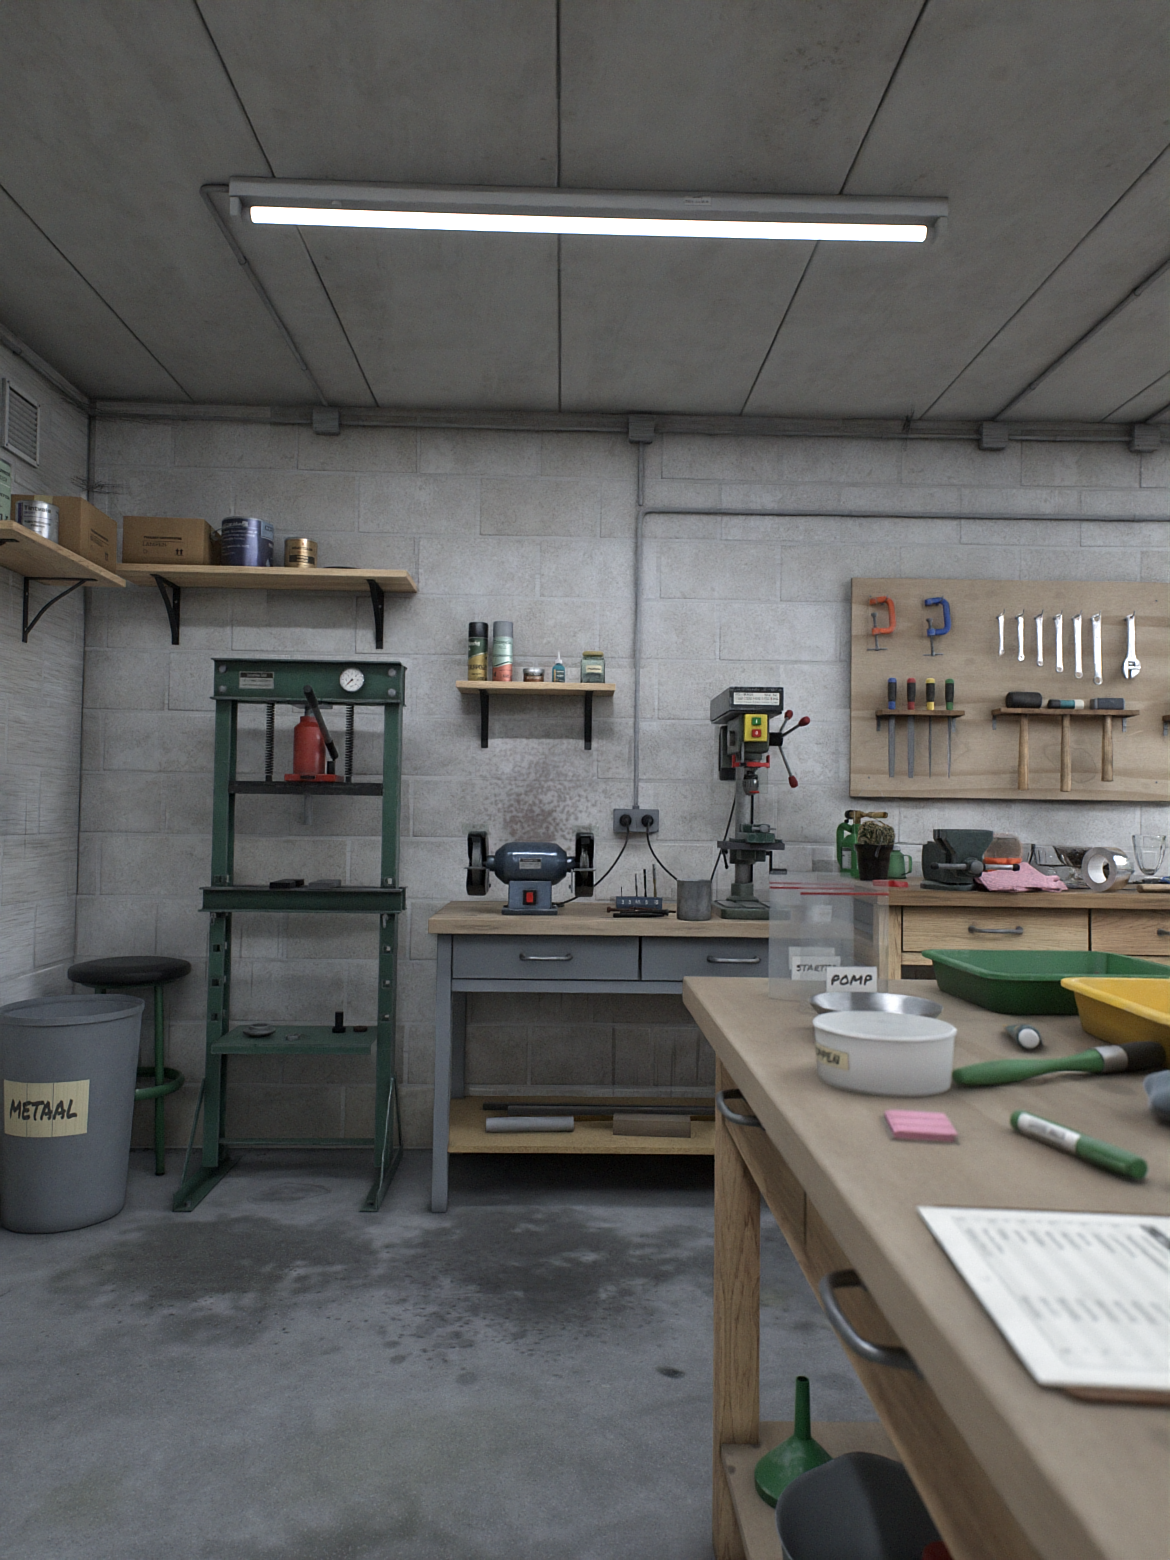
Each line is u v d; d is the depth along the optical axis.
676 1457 1.855
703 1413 1.989
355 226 2.474
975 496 3.609
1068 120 2.076
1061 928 2.930
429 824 3.530
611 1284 2.517
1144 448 3.586
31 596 3.173
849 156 2.189
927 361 3.153
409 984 3.512
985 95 2.006
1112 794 3.546
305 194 2.290
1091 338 2.998
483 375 3.294
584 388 3.381
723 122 2.087
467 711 3.545
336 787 3.177
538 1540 1.643
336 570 3.308
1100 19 1.821
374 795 3.272
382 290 2.772
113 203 2.406
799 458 3.599
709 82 1.976
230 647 3.534
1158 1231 0.666
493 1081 3.507
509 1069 3.510
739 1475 1.515
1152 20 1.824
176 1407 1.991
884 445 3.608
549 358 3.164
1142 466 3.625
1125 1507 0.408
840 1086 1.006
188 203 2.398
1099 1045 1.227
